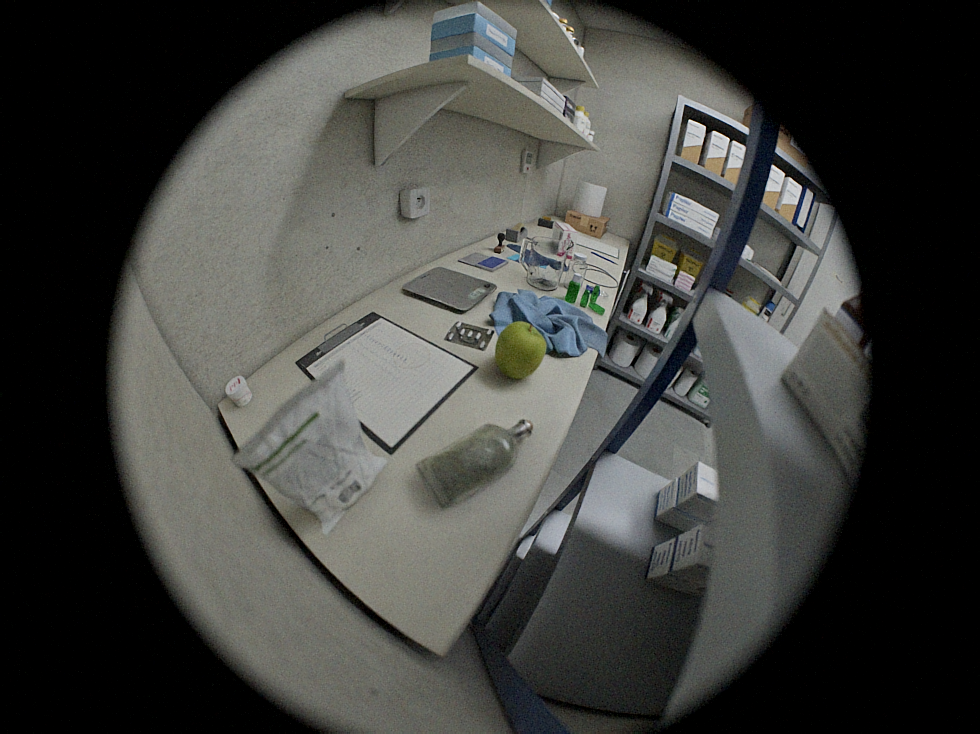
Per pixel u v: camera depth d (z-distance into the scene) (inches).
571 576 12.84
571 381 19.73
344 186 17.10
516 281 30.85
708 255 51.14
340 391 9.16
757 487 2.92
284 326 18.41
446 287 26.67
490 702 5.56
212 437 9.96
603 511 15.90
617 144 46.78
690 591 10.76
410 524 11.64
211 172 6.86
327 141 13.09
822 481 2.42
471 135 26.09
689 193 44.76
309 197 14.90
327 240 18.62
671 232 53.94
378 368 18.48
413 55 12.37
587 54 31.48
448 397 17.43
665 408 67.64
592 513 15.80
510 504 12.95
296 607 4.81
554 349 21.40
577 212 55.06
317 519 10.83
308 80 7.95
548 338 23.10
